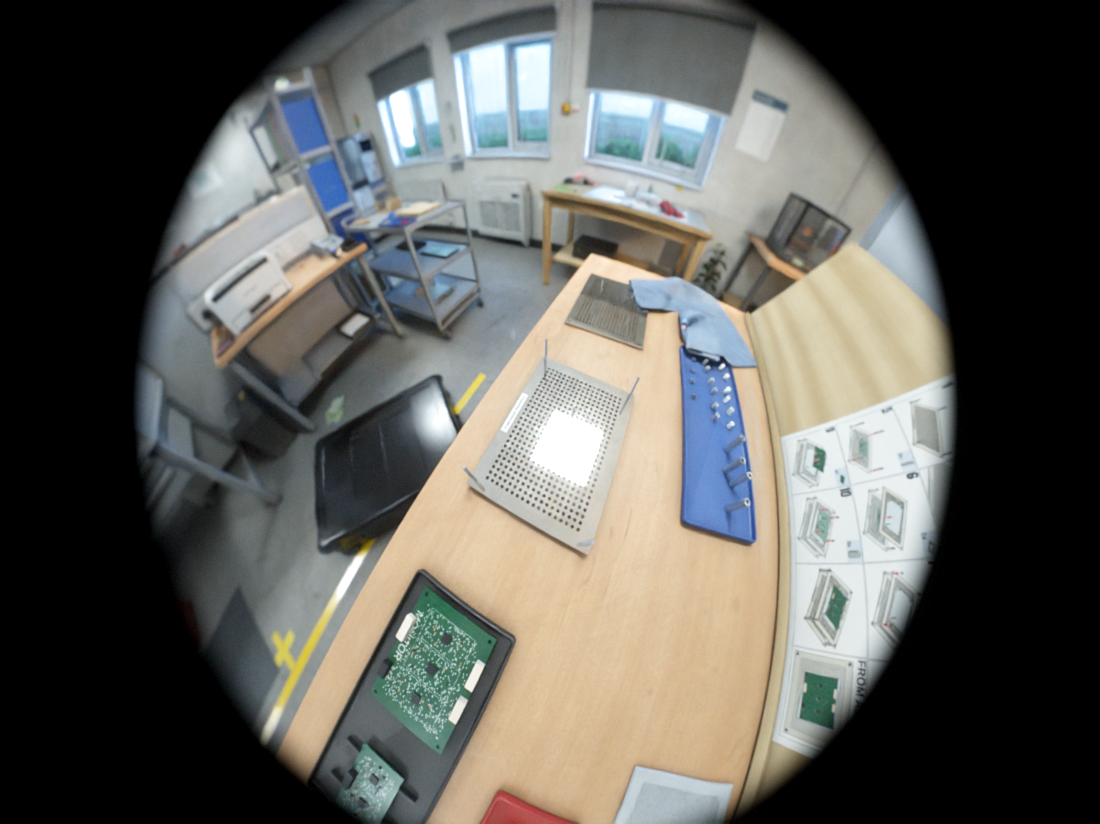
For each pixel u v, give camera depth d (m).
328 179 1.046
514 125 1.787
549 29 0.972
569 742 0.140
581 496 0.270
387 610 0.197
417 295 1.685
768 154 1.016
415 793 0.097
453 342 1.671
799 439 0.280
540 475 0.283
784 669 0.144
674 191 1.596
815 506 0.214
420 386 1.174
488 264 2.387
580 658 0.186
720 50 0.701
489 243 2.742
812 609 0.156
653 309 0.510
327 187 1.067
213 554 0.684
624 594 0.220
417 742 0.127
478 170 2.172
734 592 0.211
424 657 0.170
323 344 1.364
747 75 0.735
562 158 1.792
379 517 0.822
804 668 0.127
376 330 1.765
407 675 0.158
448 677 0.163
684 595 0.215
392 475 0.914
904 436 0.130
